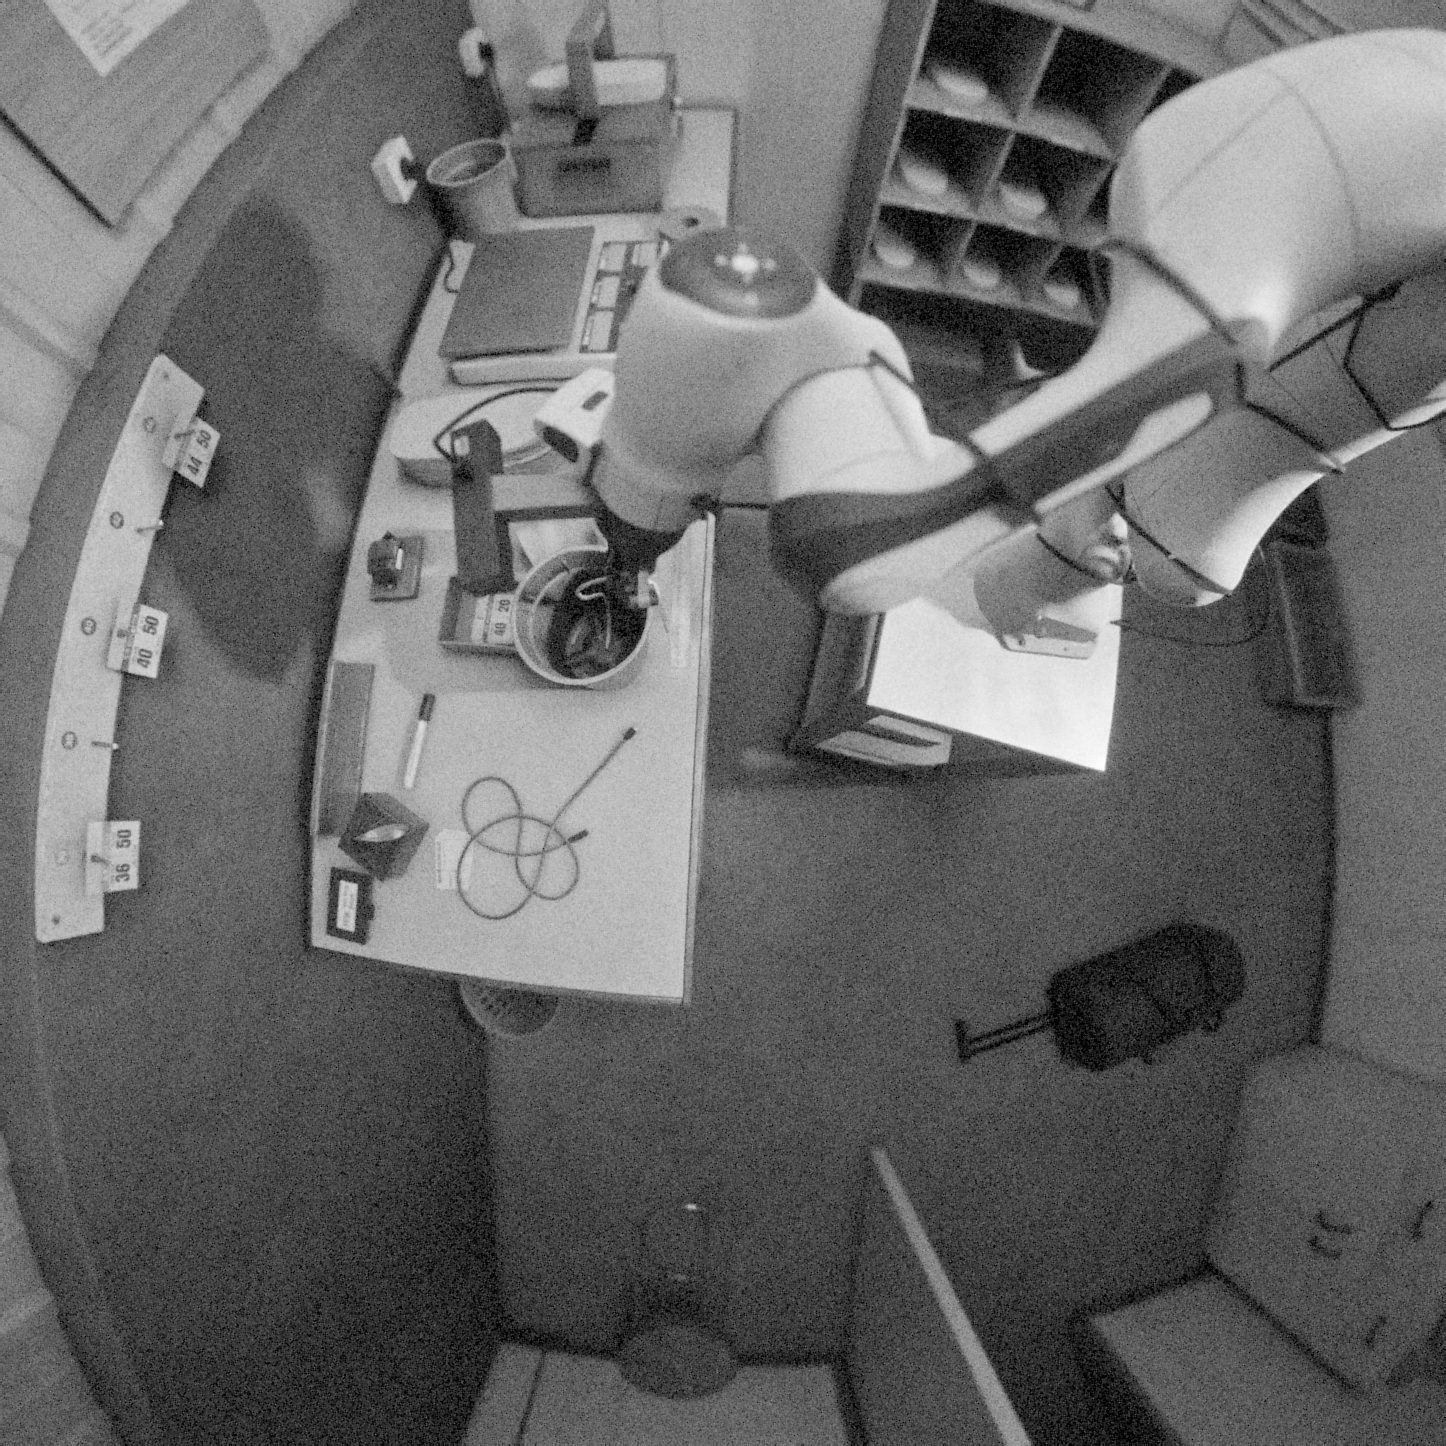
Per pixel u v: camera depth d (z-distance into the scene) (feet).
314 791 2.249
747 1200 4.366
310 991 2.302
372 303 2.371
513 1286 4.164
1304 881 4.760
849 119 3.147
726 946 4.736
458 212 2.585
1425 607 3.551
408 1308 2.553
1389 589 4.008
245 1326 1.288
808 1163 4.426
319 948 2.274
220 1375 1.041
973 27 2.194
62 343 1.067
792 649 5.108
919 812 4.903
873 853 4.852
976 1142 4.434
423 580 2.526
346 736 2.378
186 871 1.615
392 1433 1.885
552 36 2.483
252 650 1.978
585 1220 4.316
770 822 4.890
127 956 1.299
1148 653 5.132
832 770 4.955
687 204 2.908
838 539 0.799
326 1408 1.495
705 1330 2.888
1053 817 4.893
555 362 2.510
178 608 1.562
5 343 0.873
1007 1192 4.336
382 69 1.744
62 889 1.055
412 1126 3.119
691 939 2.305
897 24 2.122
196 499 1.572
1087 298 3.773
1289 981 4.588
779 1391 3.572
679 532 1.265
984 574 2.351
